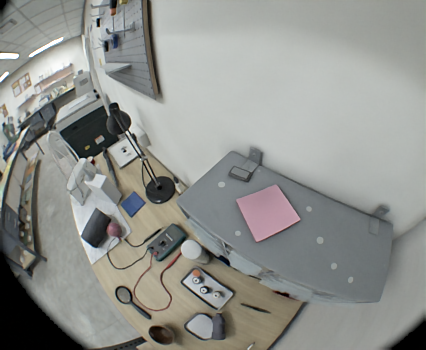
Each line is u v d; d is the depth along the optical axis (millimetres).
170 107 424
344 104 159
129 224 515
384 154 145
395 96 110
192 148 463
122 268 334
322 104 178
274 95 215
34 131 1888
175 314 237
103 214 448
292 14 140
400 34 74
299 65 172
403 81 96
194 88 315
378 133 142
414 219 121
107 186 528
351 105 154
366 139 157
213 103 303
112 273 297
